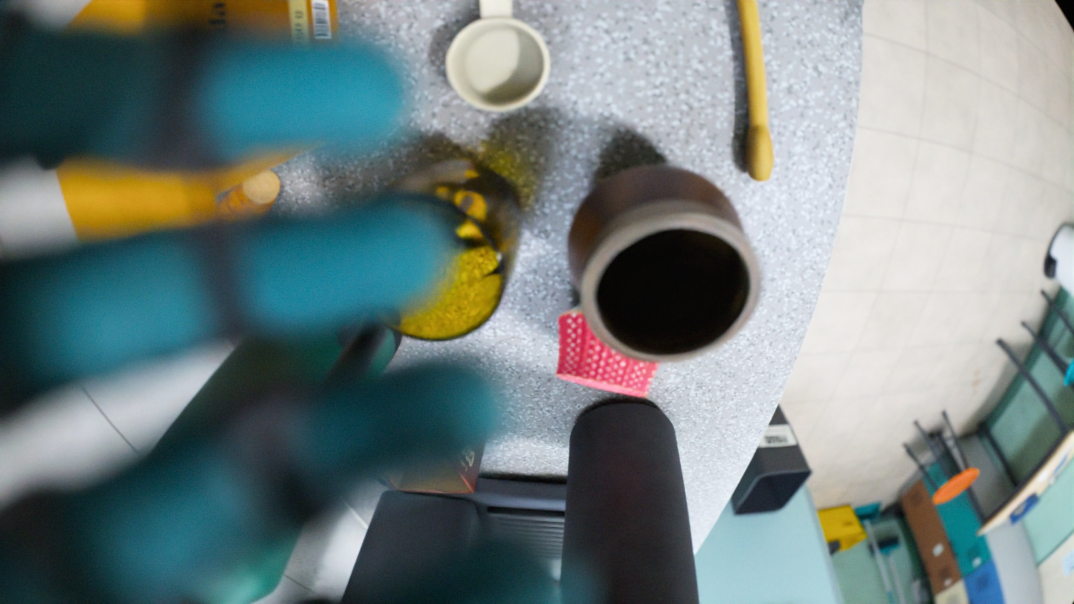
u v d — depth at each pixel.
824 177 0.195
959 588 1.045
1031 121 0.578
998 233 0.891
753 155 0.184
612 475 0.257
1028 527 0.841
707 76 0.176
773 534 1.187
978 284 1.036
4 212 0.105
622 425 0.292
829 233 0.215
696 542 0.487
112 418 0.202
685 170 0.162
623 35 0.169
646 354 0.171
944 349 1.248
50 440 0.142
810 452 1.720
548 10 0.166
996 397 1.376
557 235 0.243
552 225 0.239
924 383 1.376
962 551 1.153
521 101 0.174
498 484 0.395
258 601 0.311
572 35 0.173
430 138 0.214
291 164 0.228
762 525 1.229
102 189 0.100
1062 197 0.659
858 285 1.153
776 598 0.980
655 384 0.307
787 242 0.224
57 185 0.149
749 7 0.140
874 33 0.675
